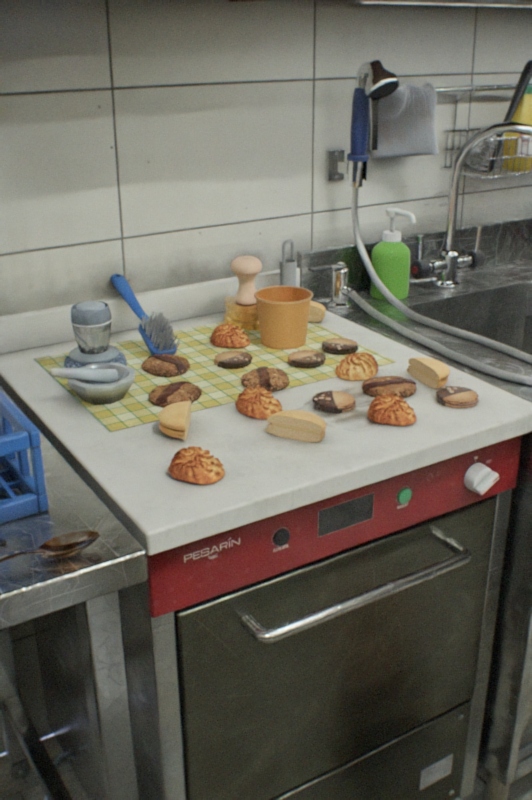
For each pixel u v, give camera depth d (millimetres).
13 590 852
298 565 1126
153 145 1509
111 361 1342
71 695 1491
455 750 1490
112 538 938
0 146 1374
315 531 1122
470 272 1950
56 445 1181
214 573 1055
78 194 1468
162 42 1455
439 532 1258
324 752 1292
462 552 1238
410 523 1215
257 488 1038
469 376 1359
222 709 1145
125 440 1156
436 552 1270
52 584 869
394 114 1678
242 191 1631
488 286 1849
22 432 946
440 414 1229
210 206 1607
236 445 1142
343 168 1683
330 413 1233
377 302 1745
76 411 1241
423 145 1689
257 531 1069
